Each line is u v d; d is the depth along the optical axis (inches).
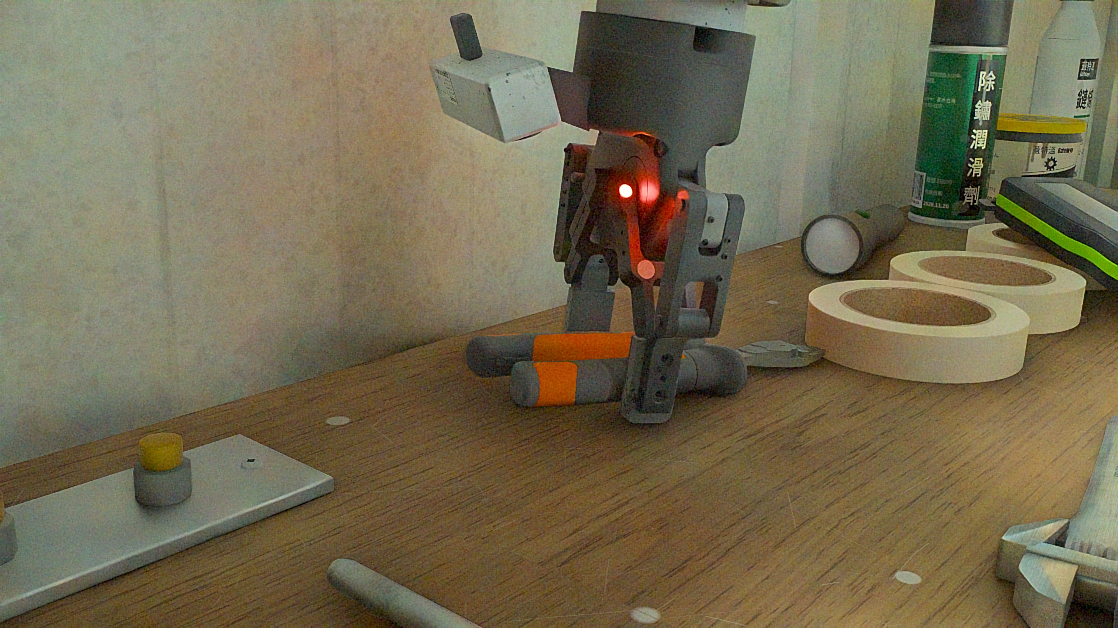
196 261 19.81
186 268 19.68
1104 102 65.64
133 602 12.35
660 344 17.22
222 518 13.92
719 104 16.92
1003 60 35.52
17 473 15.58
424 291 24.53
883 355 20.90
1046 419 18.98
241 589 12.69
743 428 18.13
